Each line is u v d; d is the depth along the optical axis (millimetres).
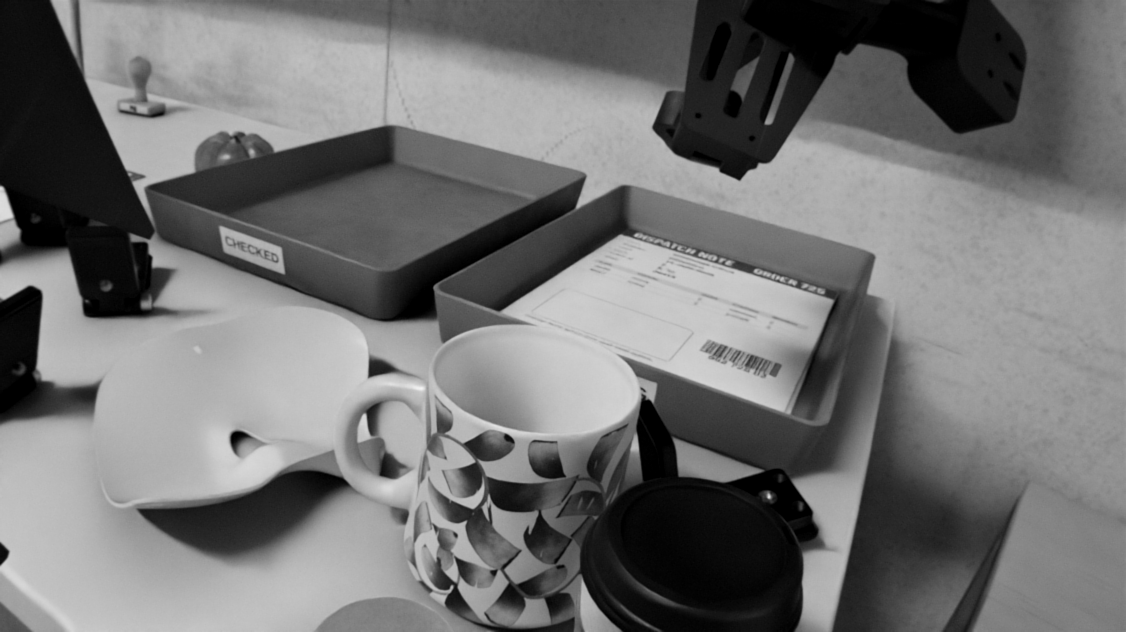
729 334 562
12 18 53
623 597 195
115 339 458
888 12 293
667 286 629
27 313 356
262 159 694
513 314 545
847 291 684
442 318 486
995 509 767
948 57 282
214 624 283
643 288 618
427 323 533
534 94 846
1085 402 687
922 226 706
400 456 396
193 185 627
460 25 856
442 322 488
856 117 700
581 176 777
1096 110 598
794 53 318
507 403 343
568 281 611
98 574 294
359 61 939
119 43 1140
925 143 679
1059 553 487
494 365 330
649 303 593
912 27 294
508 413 347
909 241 717
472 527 278
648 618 191
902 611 863
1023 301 685
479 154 822
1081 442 701
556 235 634
